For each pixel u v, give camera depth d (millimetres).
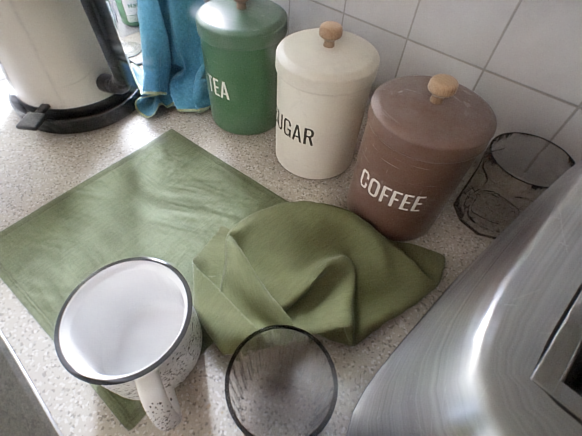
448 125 282
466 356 131
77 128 468
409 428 151
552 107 373
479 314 140
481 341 130
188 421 273
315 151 398
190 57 507
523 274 147
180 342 234
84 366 231
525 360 125
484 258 217
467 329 140
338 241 368
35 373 291
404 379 171
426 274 340
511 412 115
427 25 412
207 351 306
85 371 225
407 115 289
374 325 316
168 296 310
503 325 133
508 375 122
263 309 307
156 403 220
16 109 468
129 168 438
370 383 269
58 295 333
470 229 396
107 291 277
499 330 132
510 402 117
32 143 461
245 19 386
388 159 306
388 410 177
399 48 451
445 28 400
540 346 128
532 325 133
